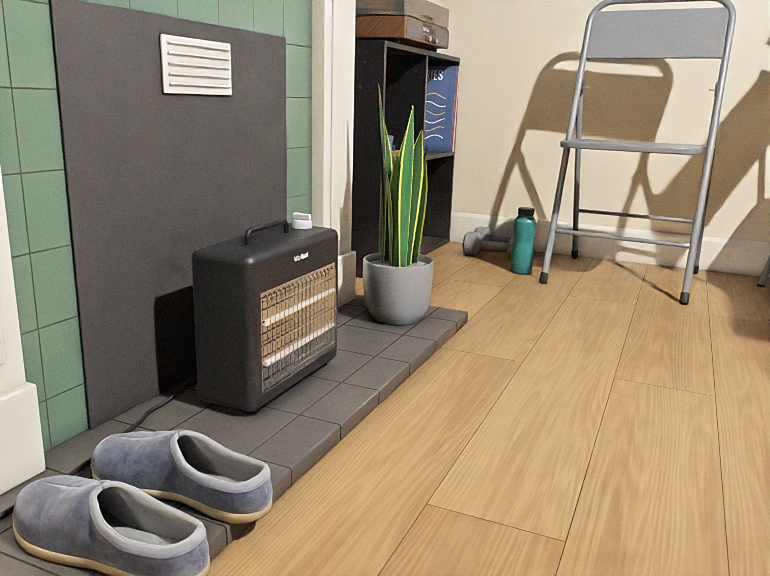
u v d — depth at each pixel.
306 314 1.212
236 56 1.261
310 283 1.211
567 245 2.551
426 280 1.573
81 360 1.026
